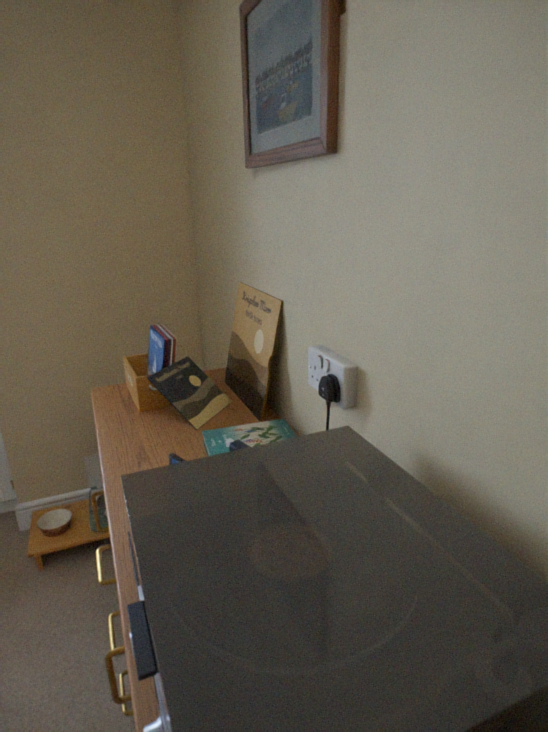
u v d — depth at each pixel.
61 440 1.893
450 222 0.598
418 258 0.663
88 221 1.694
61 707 1.250
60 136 1.584
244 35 1.059
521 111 0.485
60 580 1.671
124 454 1.068
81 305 1.769
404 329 0.716
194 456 1.053
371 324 0.796
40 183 1.603
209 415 1.232
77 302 1.761
